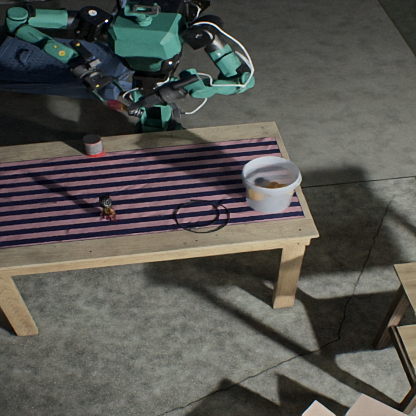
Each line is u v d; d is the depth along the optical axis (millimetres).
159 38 2899
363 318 3523
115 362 3377
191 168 3164
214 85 2859
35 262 2831
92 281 3692
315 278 3689
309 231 2921
